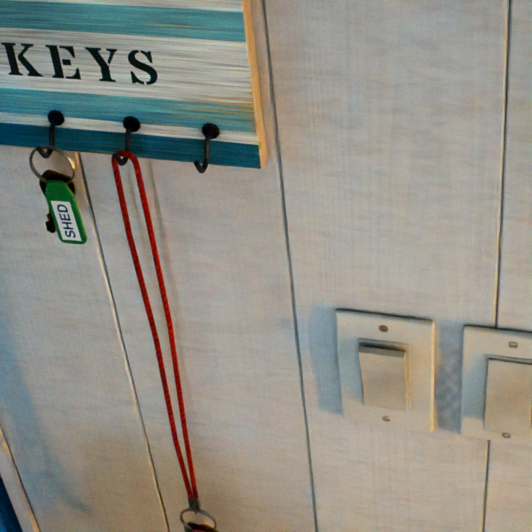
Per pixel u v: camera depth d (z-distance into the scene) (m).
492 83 0.690
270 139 0.762
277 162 0.773
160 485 1.049
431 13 0.670
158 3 0.698
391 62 0.699
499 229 0.761
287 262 0.829
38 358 0.976
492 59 0.679
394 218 0.777
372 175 0.758
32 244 0.886
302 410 0.929
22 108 0.780
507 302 0.798
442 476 0.937
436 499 0.958
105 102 0.758
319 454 0.959
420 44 0.686
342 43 0.699
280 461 0.980
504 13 0.657
